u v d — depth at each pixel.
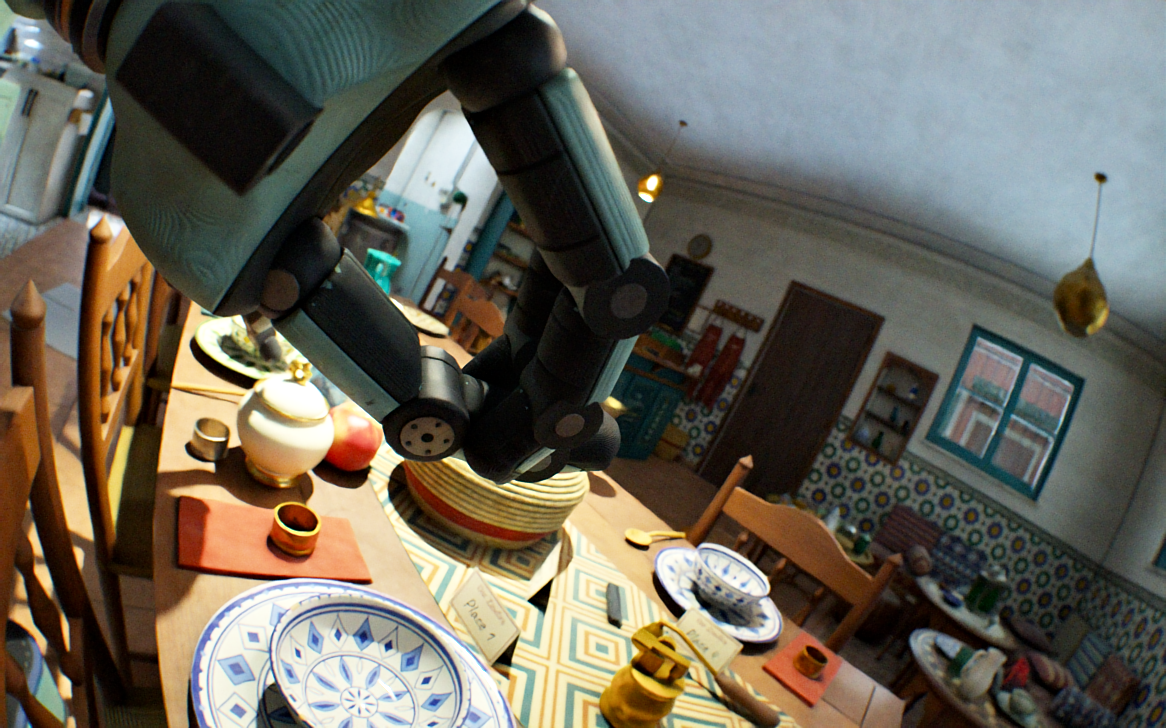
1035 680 1.316
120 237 0.395
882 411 3.666
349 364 0.112
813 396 3.987
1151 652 0.712
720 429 4.503
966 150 2.063
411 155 5.959
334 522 0.424
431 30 0.062
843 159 3.134
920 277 3.521
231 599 0.263
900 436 3.505
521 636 0.415
